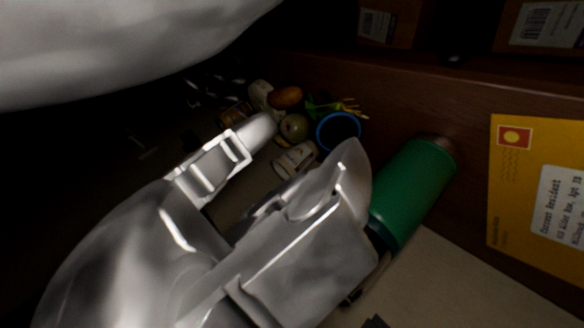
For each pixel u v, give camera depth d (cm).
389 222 23.8
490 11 63.2
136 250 6.7
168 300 6.2
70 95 6.6
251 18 8.6
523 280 34.0
